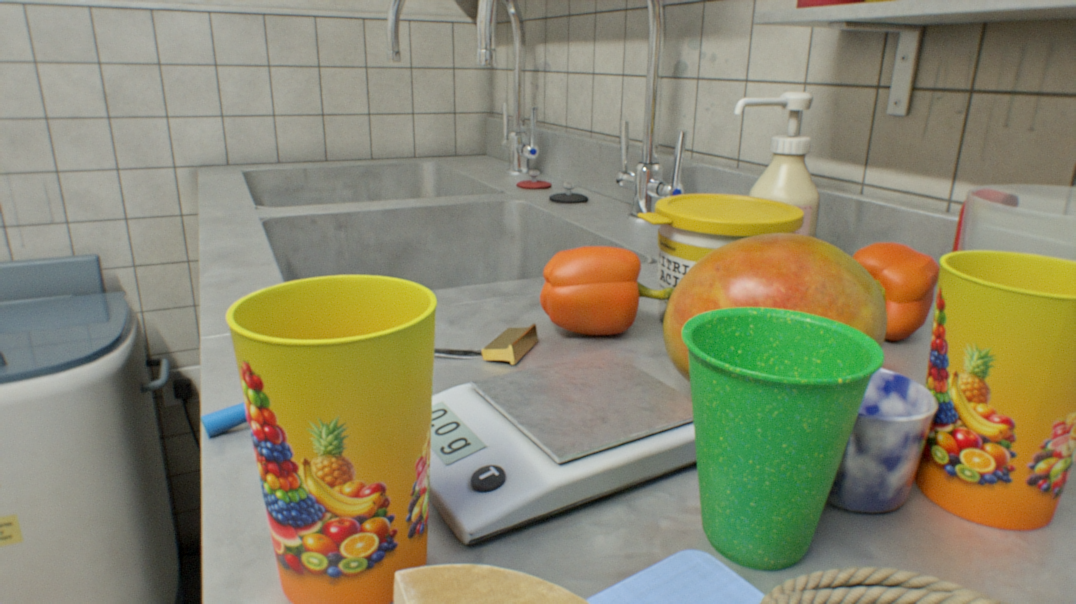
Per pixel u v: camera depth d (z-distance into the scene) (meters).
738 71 0.903
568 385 0.436
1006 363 0.328
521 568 0.320
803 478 0.296
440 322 0.618
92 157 1.374
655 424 0.391
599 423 0.391
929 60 0.667
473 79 1.649
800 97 0.696
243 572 0.315
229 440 0.423
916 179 0.693
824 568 0.324
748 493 0.304
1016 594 0.311
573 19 1.278
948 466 0.362
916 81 0.681
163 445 1.586
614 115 1.189
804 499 0.302
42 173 1.347
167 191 1.445
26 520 1.074
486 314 0.639
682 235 0.576
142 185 1.423
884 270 0.580
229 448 0.414
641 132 1.121
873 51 0.721
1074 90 0.560
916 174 0.693
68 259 1.345
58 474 1.081
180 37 1.379
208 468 0.394
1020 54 0.594
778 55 0.838
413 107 1.608
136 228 1.440
